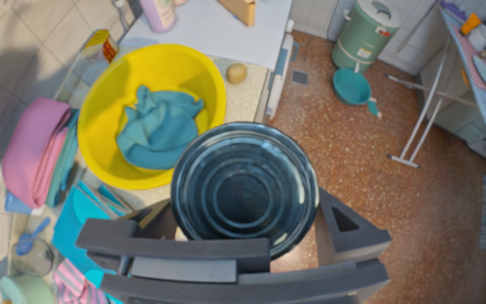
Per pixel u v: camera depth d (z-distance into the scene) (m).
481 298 0.937
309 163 0.108
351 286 0.053
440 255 1.138
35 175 0.272
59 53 0.403
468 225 1.195
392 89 1.548
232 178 0.115
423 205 1.263
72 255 0.264
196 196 0.116
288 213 0.113
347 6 1.279
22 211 0.317
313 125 1.422
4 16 0.188
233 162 0.114
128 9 0.605
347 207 0.108
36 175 0.277
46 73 0.384
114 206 0.330
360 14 1.033
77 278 0.299
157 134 0.435
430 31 1.102
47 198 0.313
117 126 0.436
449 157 1.382
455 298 0.997
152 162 0.418
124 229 0.078
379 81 1.564
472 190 1.291
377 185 1.309
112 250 0.070
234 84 0.486
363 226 0.096
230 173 0.114
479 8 0.638
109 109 0.408
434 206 1.259
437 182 1.315
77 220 0.282
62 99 0.448
